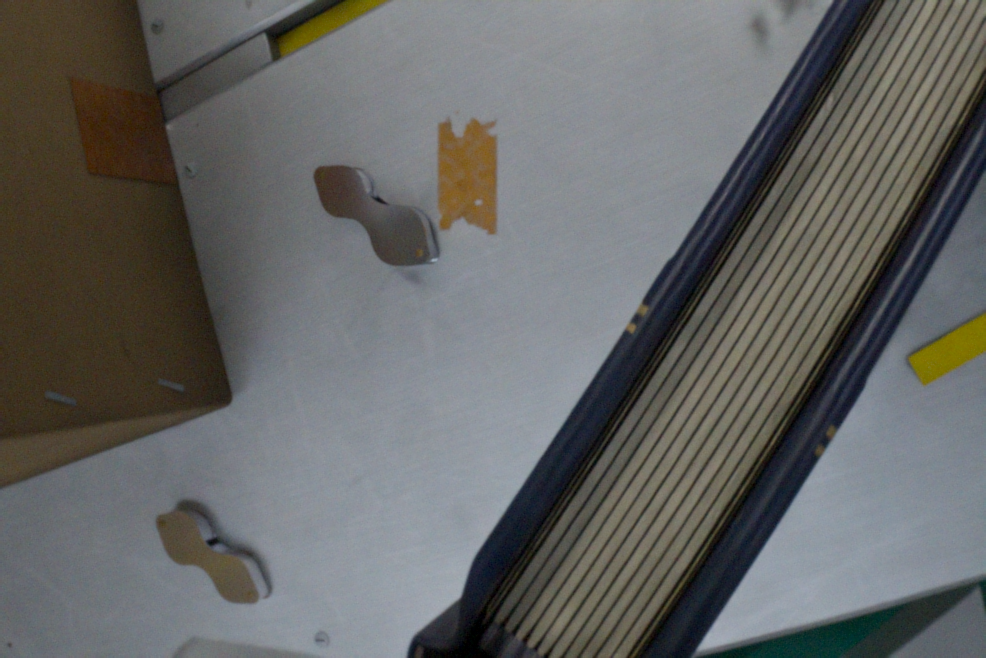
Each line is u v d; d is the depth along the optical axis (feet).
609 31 1.288
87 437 1.338
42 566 1.632
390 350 1.381
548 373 1.287
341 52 1.449
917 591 1.087
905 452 1.107
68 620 1.600
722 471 0.344
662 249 1.240
